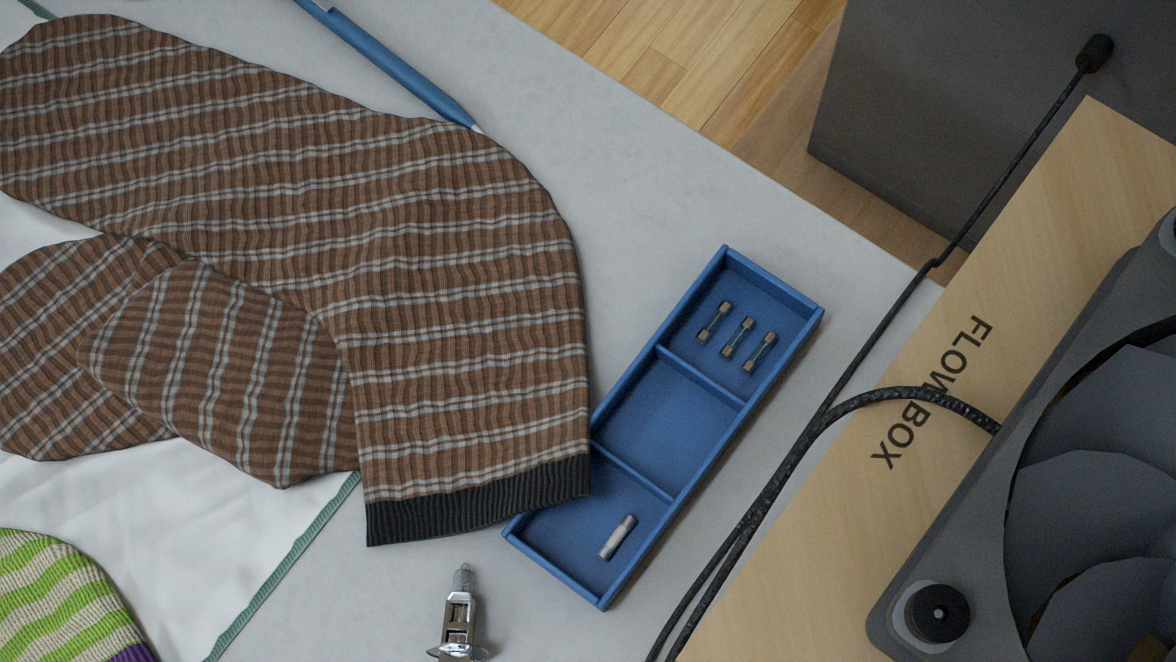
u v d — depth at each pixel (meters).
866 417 0.230
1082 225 0.237
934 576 0.198
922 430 0.229
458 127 0.410
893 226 0.634
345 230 0.405
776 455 0.383
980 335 0.233
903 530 0.225
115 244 0.411
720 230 0.403
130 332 0.386
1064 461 0.205
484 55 0.425
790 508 0.227
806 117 0.652
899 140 0.575
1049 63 0.459
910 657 0.215
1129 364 0.209
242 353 0.386
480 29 0.427
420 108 0.422
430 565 0.382
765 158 0.648
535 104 0.419
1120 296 0.207
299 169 0.414
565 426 0.373
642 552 0.363
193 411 0.377
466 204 0.406
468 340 0.391
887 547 0.224
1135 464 0.204
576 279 0.395
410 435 0.385
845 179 0.642
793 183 0.643
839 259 0.398
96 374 0.381
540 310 0.392
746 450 0.385
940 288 0.393
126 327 0.387
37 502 0.395
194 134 0.420
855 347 0.390
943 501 0.226
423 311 0.393
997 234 0.238
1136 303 0.207
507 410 0.385
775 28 1.294
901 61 0.519
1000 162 0.536
